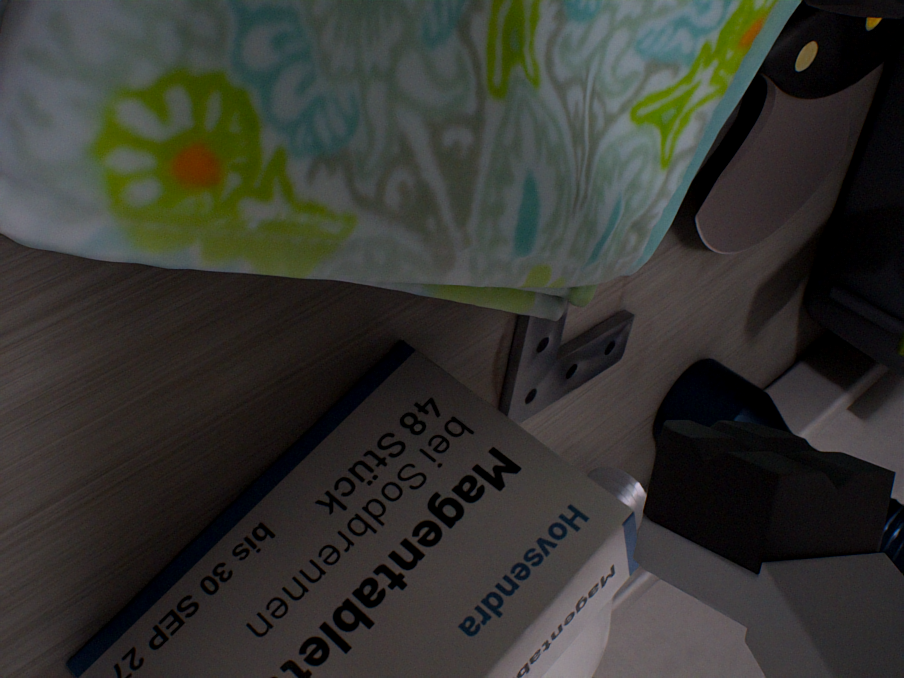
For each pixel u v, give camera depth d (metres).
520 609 0.250
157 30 0.139
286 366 0.266
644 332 0.408
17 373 0.209
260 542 0.270
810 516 0.108
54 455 0.226
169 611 0.265
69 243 0.149
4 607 0.239
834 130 0.407
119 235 0.151
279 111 0.159
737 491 0.108
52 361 0.213
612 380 0.410
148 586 0.270
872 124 0.457
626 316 0.381
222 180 0.156
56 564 0.243
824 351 0.568
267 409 0.269
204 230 0.160
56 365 0.215
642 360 0.420
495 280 0.219
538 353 0.346
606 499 0.260
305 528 0.270
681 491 0.113
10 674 0.251
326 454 0.280
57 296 0.206
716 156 0.377
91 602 0.259
